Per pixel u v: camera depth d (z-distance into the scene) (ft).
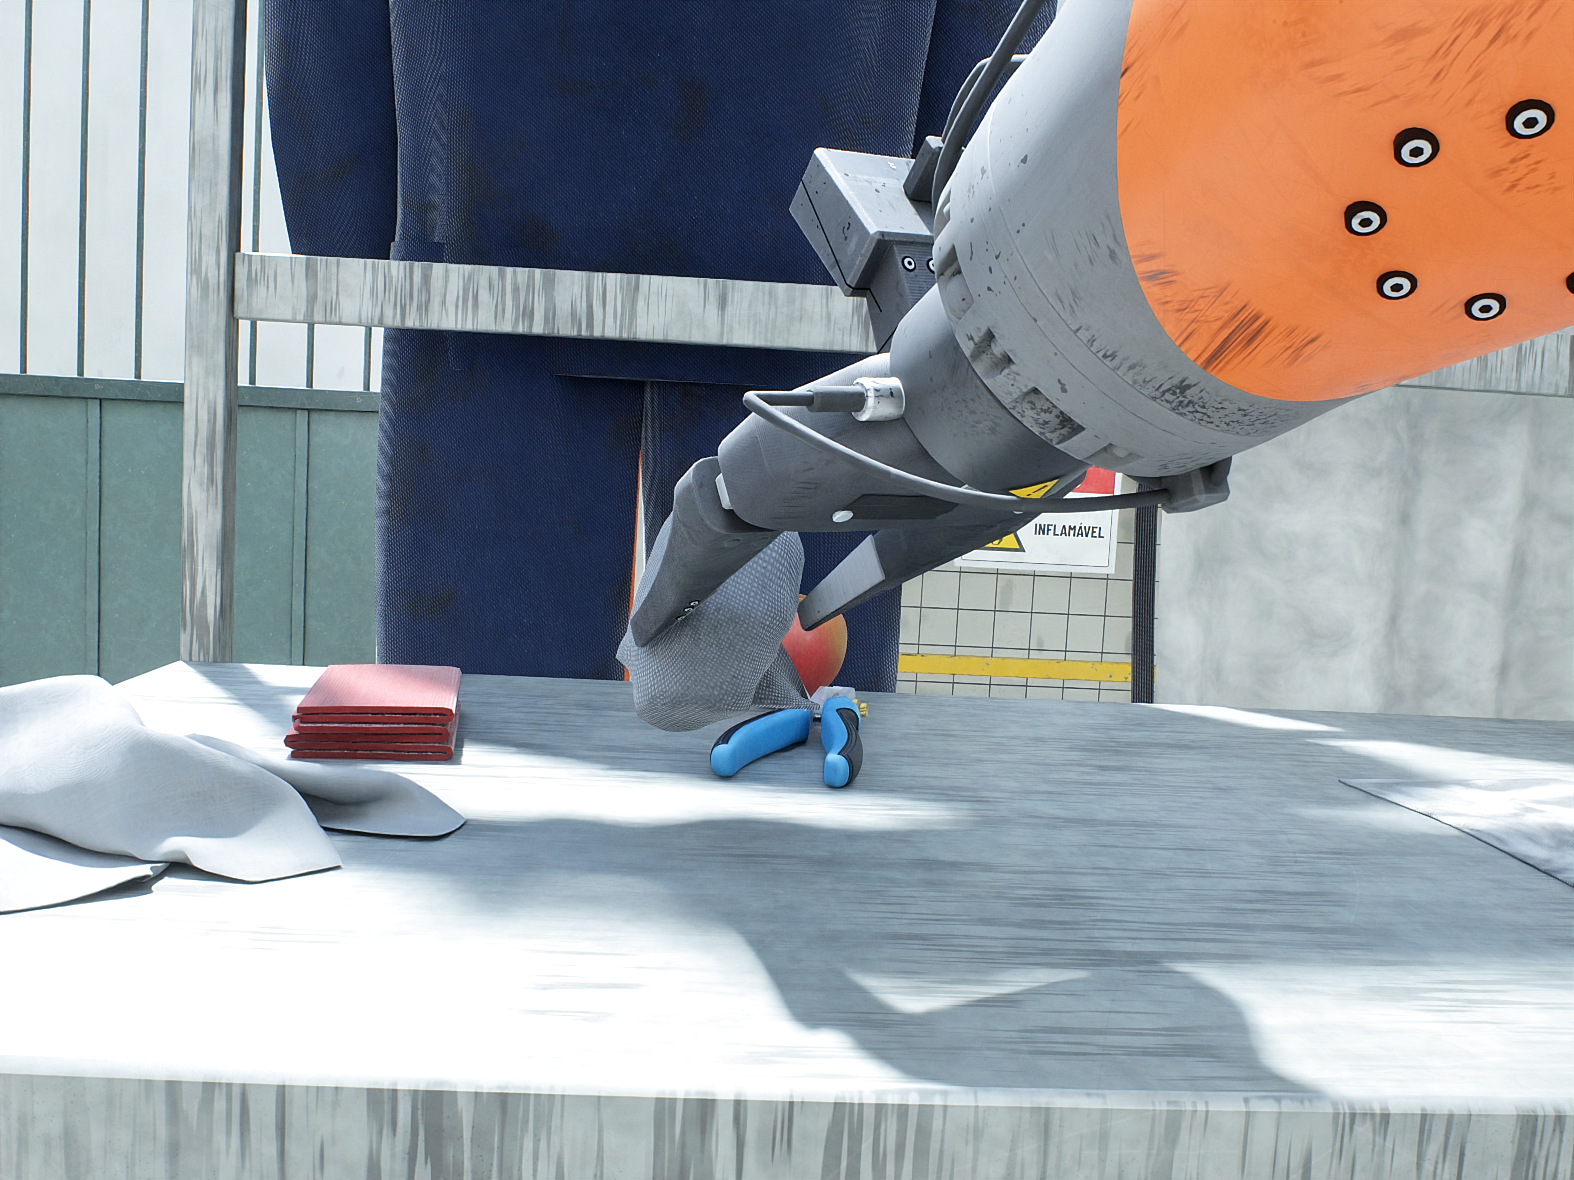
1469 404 3.203
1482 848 1.824
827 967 1.273
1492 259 0.746
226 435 2.765
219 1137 1.002
